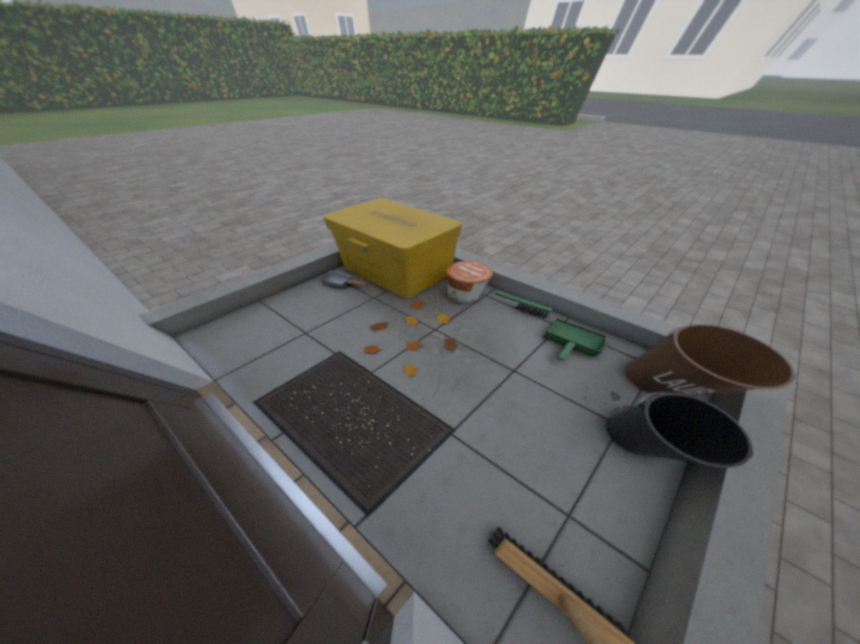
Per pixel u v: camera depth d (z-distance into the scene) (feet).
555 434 2.585
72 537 0.904
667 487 2.274
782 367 2.268
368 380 2.967
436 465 2.379
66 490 1.028
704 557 1.712
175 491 1.417
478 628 1.702
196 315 3.456
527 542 2.006
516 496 2.216
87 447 1.274
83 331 1.832
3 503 0.855
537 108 14.828
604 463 2.404
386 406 2.749
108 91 17.734
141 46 17.309
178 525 1.241
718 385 2.243
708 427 2.207
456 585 1.839
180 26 17.838
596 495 2.227
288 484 2.256
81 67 16.463
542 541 2.011
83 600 0.783
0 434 1.043
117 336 2.179
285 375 3.030
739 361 2.575
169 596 0.951
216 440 2.175
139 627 0.817
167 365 2.435
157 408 1.975
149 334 2.856
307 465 2.368
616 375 3.075
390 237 3.151
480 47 14.320
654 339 3.207
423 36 15.679
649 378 2.758
